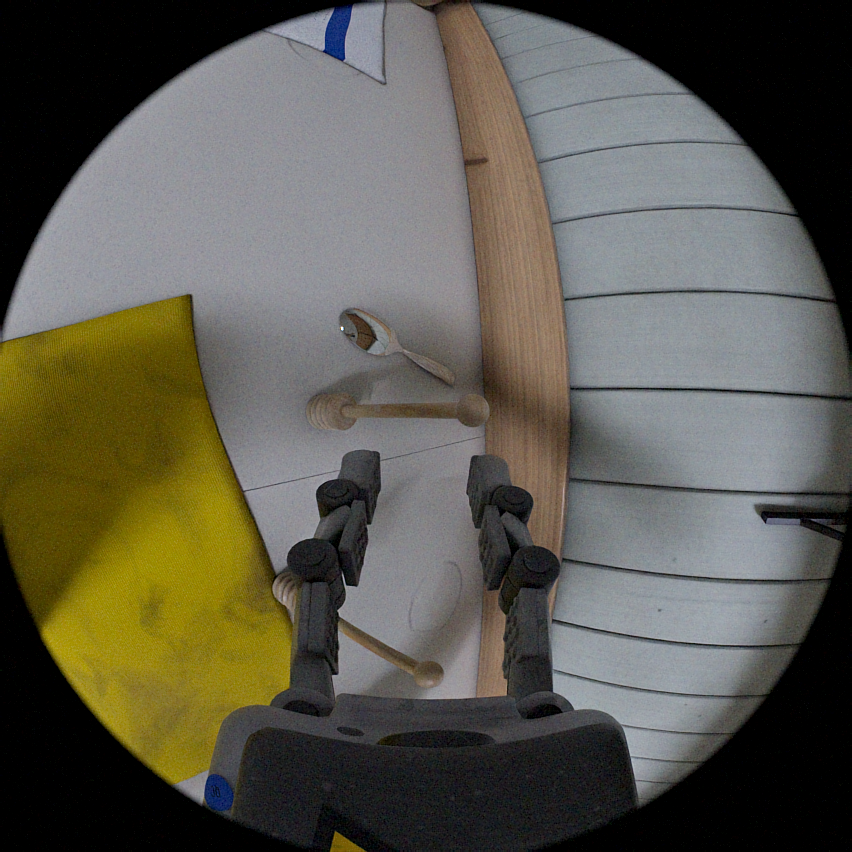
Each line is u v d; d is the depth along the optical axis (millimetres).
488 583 82
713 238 166
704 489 213
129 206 79
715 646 184
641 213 208
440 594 290
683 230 185
